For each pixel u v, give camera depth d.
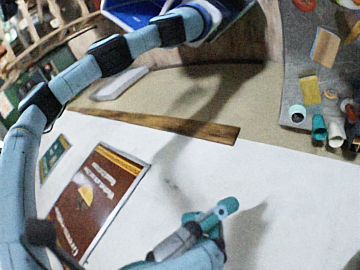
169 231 0.403
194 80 1.074
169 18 0.364
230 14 0.550
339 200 0.243
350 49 0.138
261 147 0.501
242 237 0.323
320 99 0.286
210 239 0.138
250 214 0.361
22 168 0.113
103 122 1.123
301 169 0.380
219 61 1.193
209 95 0.856
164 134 0.739
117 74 0.355
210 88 0.912
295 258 0.214
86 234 0.450
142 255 0.361
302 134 0.461
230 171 0.484
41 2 0.439
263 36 0.839
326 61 0.206
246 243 0.307
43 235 0.050
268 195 0.377
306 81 0.284
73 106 2.259
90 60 0.285
